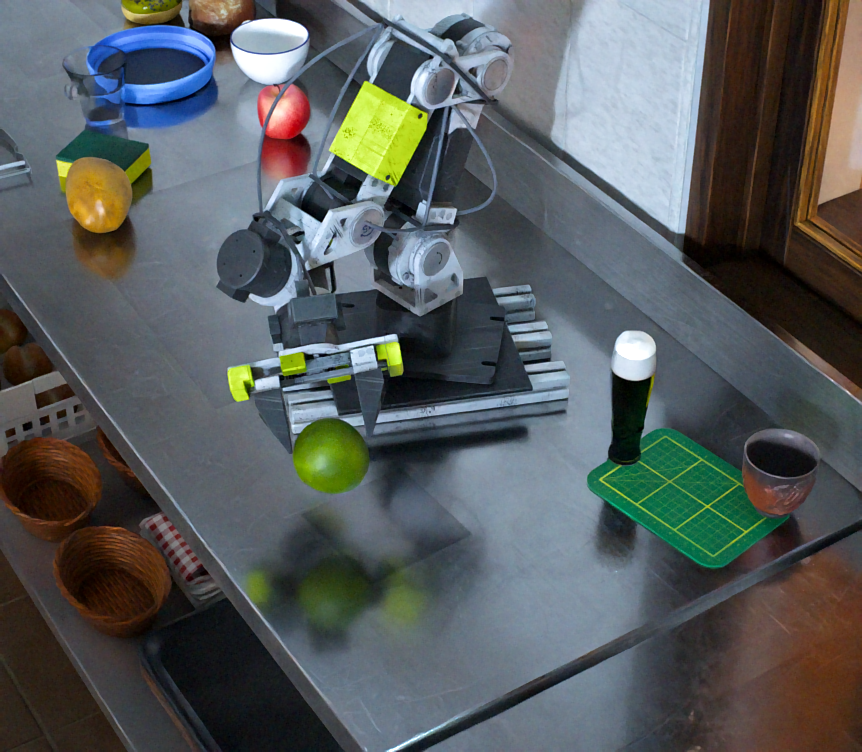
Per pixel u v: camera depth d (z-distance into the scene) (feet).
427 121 5.356
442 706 4.858
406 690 4.905
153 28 7.959
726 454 5.726
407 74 5.286
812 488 5.591
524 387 5.812
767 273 6.223
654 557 5.337
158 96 7.556
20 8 8.362
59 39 8.092
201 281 6.507
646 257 6.210
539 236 6.757
